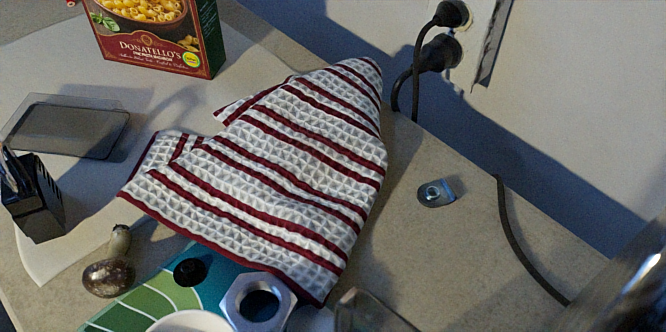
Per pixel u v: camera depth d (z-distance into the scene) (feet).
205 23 1.554
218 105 1.617
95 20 1.632
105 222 1.321
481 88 1.759
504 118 1.752
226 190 1.343
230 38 1.845
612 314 0.499
